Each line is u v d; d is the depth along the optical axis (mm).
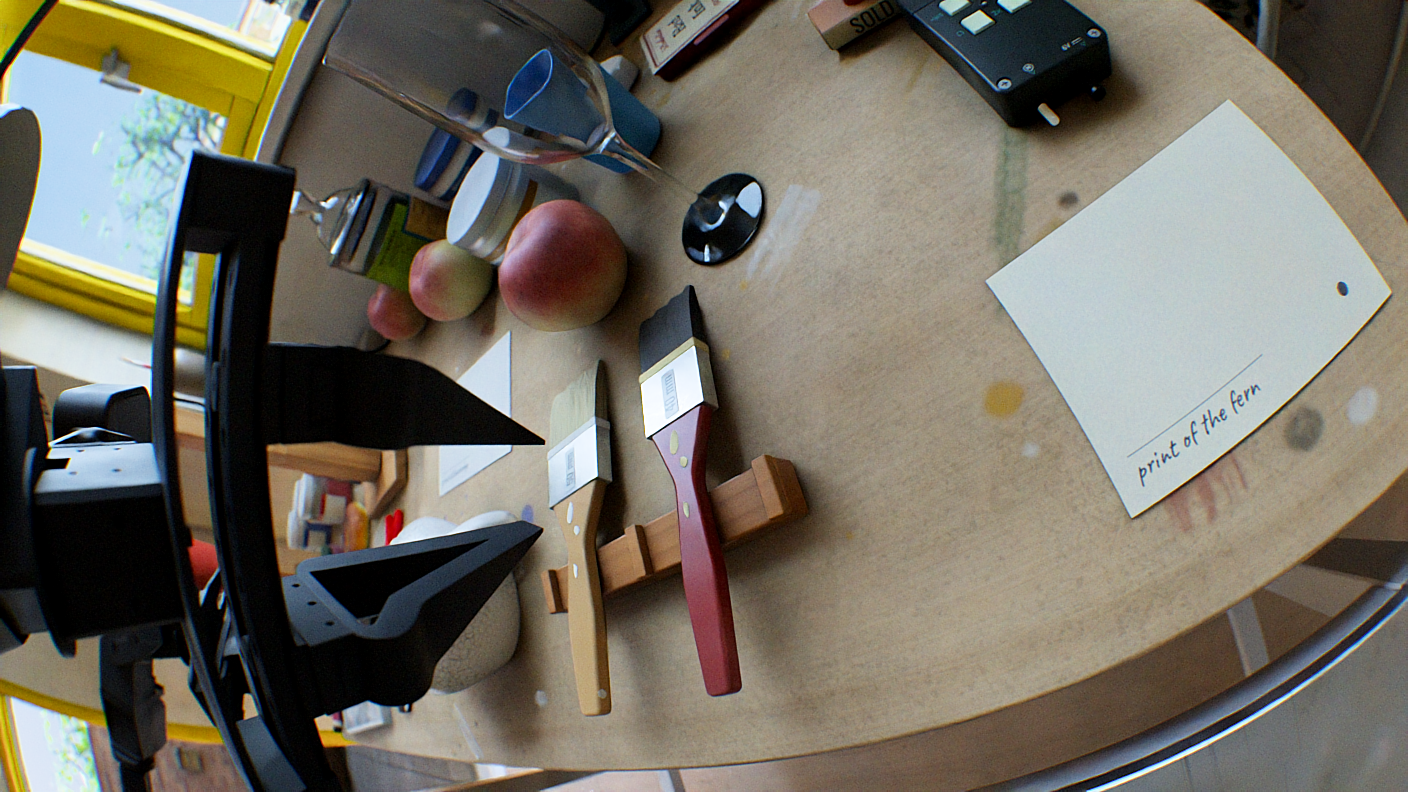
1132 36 157
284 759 73
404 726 459
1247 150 124
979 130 202
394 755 2331
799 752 195
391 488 516
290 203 70
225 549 77
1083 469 157
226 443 65
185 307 661
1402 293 76
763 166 276
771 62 293
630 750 251
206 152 52
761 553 229
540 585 324
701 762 223
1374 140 271
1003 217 191
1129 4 158
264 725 80
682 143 326
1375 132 260
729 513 224
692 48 334
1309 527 99
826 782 894
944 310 200
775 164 271
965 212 201
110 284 490
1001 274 187
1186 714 157
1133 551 140
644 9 406
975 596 171
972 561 175
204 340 733
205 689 63
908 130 225
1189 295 140
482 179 343
